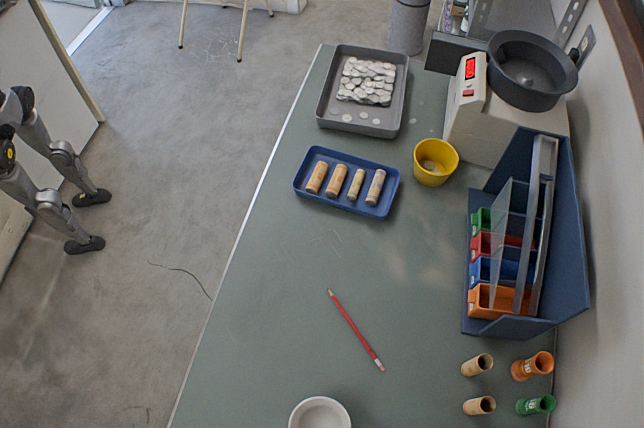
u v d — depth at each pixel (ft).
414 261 2.478
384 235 2.567
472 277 2.328
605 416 1.504
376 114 3.057
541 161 2.115
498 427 1.968
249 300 2.350
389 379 2.125
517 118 2.377
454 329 2.262
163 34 7.526
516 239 2.346
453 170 2.573
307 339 2.239
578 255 1.769
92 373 4.333
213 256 5.160
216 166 5.866
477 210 2.630
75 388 4.220
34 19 4.173
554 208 2.129
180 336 4.626
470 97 2.355
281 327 2.272
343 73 3.211
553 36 3.192
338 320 2.295
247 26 7.572
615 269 1.807
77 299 4.804
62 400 4.128
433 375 2.131
